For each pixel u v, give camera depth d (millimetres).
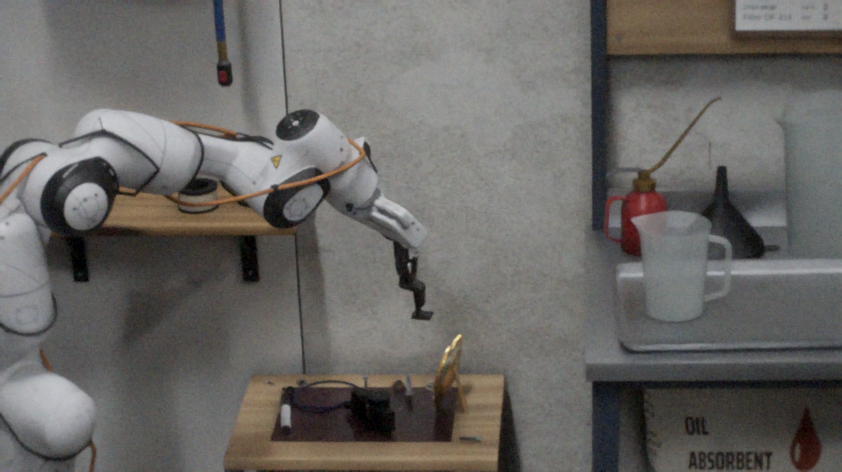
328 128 3020
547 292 3624
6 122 3580
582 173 3532
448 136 3526
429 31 3455
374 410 3453
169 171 2866
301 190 3012
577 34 3437
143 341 3726
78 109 3559
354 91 3507
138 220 3422
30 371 2864
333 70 3495
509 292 3630
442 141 3530
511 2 3424
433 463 3378
